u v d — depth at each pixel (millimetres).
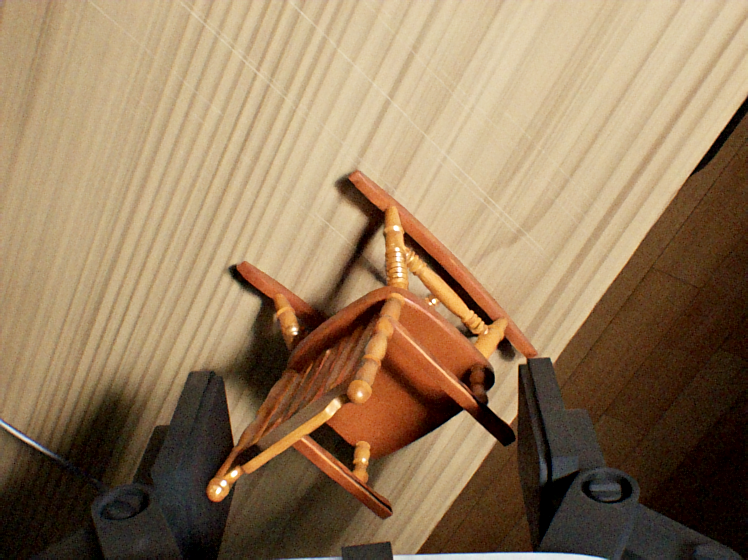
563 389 1420
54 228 261
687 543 164
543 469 179
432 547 1614
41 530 326
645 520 170
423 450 299
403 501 311
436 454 299
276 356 281
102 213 257
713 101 233
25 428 301
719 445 1466
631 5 222
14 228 261
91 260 266
